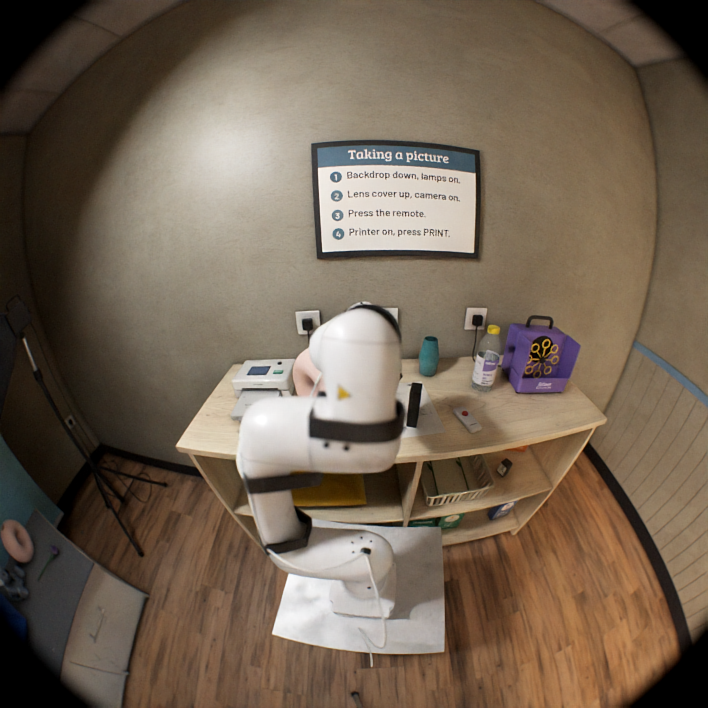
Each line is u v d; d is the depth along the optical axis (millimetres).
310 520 293
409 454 550
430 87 500
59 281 716
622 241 680
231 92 482
